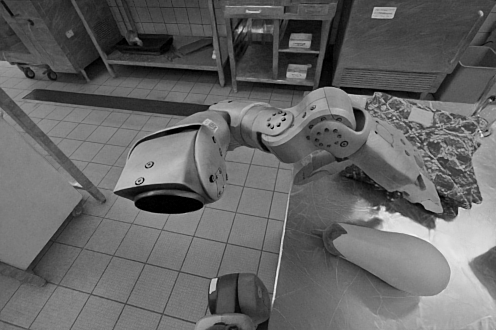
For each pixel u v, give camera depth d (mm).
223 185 226
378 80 1889
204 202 218
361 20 1568
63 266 1283
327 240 350
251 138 306
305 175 332
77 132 2005
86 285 1214
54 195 1264
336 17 2261
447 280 287
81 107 2238
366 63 1766
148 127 1996
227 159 1716
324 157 310
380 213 413
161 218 1437
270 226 1366
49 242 1377
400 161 255
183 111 2134
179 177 172
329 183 459
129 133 1960
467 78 1762
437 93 1994
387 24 1553
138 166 187
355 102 616
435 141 429
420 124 457
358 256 325
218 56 2094
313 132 243
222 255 1274
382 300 329
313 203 433
